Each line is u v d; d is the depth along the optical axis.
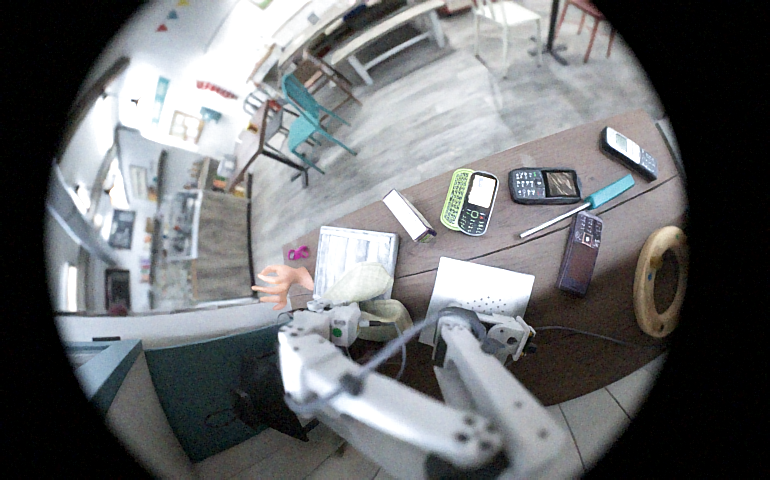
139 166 1.356
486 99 0.935
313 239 0.451
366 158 1.445
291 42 1.260
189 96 1.578
